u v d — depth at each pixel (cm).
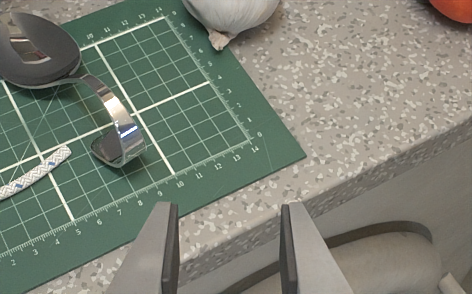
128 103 37.8
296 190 35.6
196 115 37.5
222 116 37.6
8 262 32.9
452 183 71.2
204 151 36.4
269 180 35.9
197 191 35.2
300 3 42.3
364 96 38.8
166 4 41.6
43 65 38.7
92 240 33.6
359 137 37.4
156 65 39.2
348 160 36.6
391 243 68.8
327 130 37.6
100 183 35.3
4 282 32.4
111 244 33.6
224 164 36.0
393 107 38.5
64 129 36.9
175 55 39.6
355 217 64.6
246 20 38.3
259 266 61.6
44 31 39.7
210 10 38.3
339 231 65.2
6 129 36.8
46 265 32.9
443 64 40.1
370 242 67.4
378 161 36.7
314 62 39.9
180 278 34.7
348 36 41.0
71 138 36.6
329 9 42.1
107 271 33.1
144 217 34.3
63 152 35.5
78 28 40.5
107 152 35.4
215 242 34.1
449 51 40.6
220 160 36.1
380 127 37.7
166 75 38.9
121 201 34.8
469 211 81.3
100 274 33.0
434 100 38.8
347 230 66.0
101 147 35.8
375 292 67.3
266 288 62.0
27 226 33.9
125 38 40.2
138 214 34.4
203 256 34.2
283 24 41.4
